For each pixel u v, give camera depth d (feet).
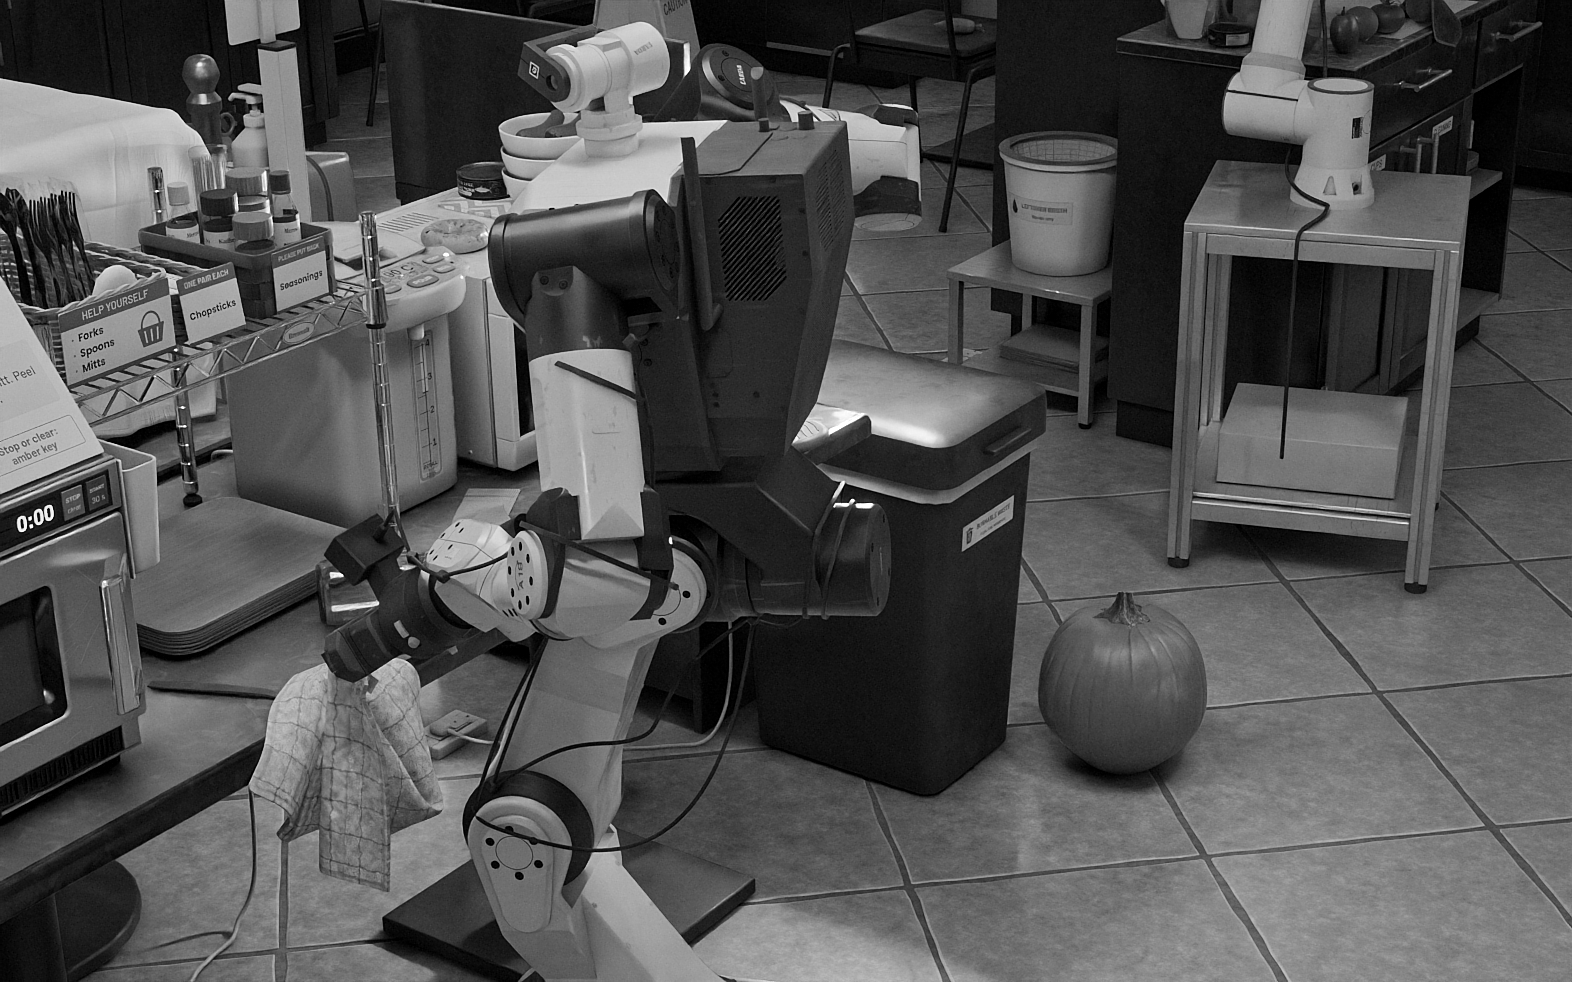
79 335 8.125
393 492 9.469
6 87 11.048
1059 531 15.659
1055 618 14.510
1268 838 12.181
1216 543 15.461
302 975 11.176
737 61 8.260
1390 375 17.026
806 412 8.000
